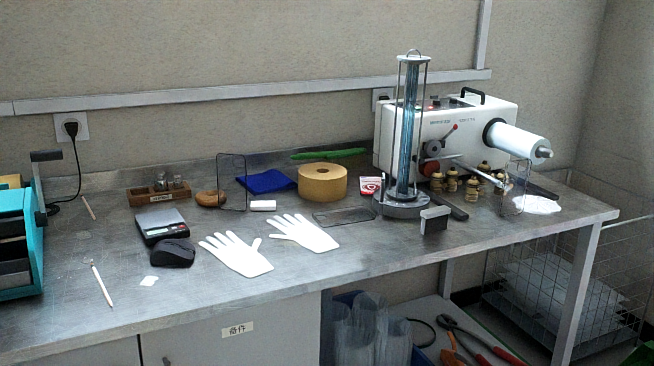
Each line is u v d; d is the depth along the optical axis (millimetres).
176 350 1123
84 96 1486
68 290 1119
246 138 1754
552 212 1534
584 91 2364
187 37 1567
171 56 1566
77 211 1467
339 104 1859
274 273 1202
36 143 1490
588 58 2306
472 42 2013
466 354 2001
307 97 1798
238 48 1642
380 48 1854
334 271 1217
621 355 2203
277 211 1502
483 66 2049
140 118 1588
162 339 1100
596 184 2403
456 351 1954
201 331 1134
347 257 1277
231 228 1399
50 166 1526
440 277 2342
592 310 2023
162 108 1605
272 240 1345
